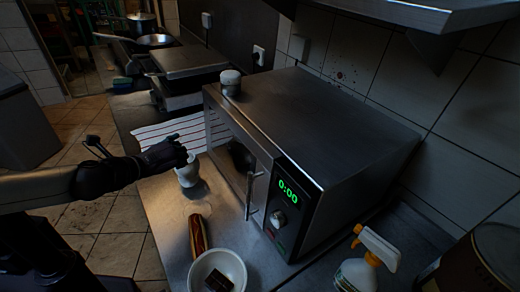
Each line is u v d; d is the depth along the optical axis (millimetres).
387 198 781
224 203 766
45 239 574
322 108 684
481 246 447
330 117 649
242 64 1341
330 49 815
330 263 640
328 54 828
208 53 1207
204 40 1685
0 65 1700
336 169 495
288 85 784
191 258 626
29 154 1899
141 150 928
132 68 1376
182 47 1251
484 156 551
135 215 1698
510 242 459
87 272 876
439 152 625
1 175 388
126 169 509
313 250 665
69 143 2229
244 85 763
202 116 1137
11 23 2193
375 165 535
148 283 1370
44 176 411
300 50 889
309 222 508
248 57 1266
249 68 1291
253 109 655
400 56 635
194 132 1038
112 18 1488
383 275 625
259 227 709
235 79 673
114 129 2431
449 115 582
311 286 593
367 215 766
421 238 716
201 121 1105
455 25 334
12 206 384
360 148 554
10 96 1705
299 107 680
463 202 615
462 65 535
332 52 812
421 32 411
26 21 2233
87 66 3528
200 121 1104
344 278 547
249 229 701
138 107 1163
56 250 611
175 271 599
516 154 507
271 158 514
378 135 599
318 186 458
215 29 1491
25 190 390
